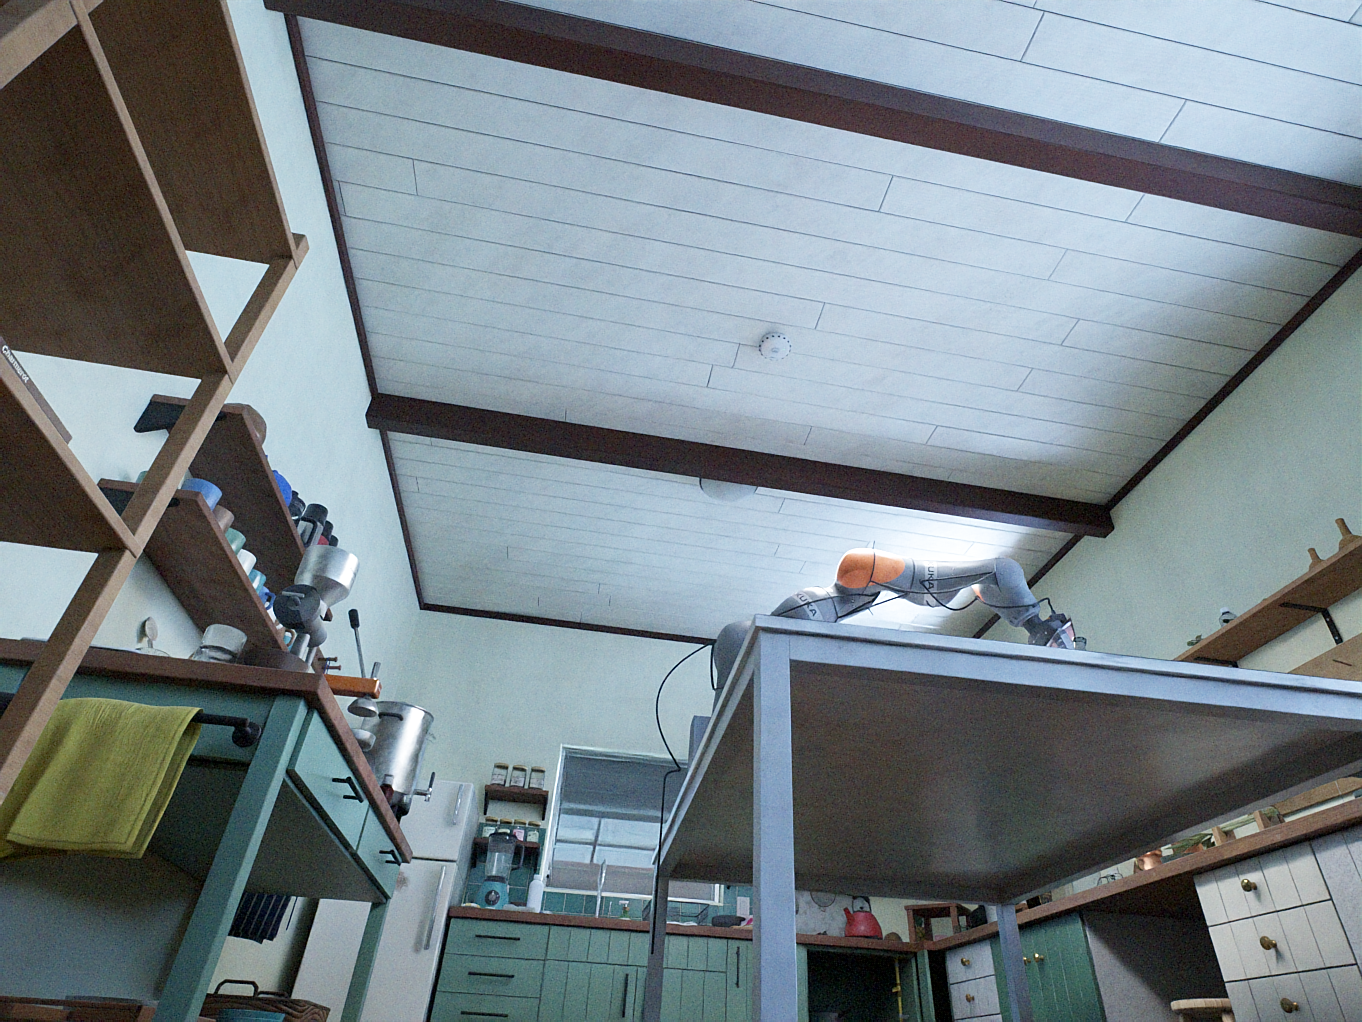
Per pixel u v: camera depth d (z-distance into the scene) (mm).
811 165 2570
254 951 3019
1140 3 2154
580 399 3498
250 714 1507
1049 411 3428
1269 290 2879
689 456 3625
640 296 3027
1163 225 2688
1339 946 1889
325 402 2953
